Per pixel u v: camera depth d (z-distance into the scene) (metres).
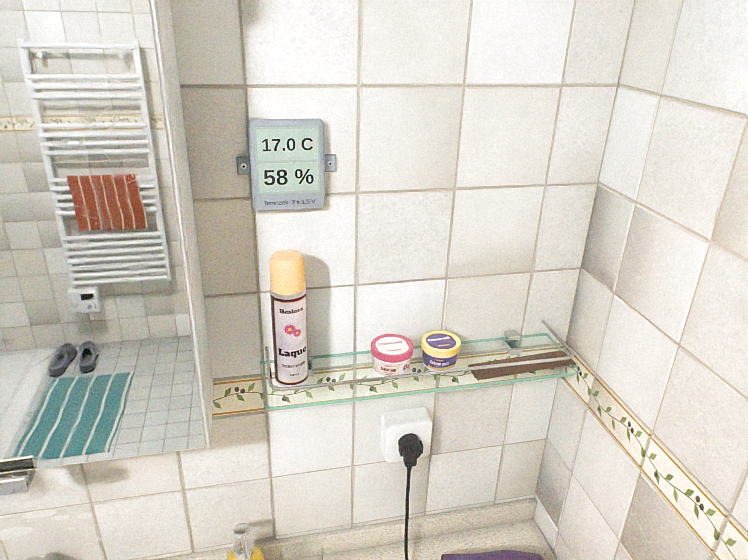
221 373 0.927
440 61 0.790
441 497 1.163
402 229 0.886
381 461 1.089
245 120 0.769
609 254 0.915
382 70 0.778
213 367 0.919
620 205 0.880
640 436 0.871
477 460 1.141
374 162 0.831
